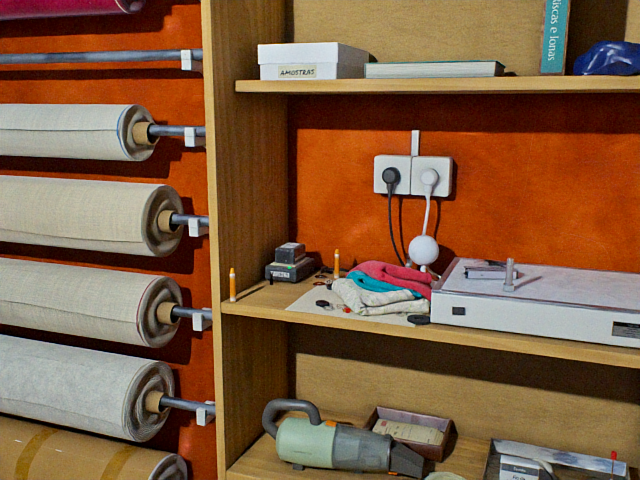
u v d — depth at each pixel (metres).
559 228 1.330
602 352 1.014
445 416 1.495
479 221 1.386
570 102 1.274
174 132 1.443
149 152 1.533
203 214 1.637
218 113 1.191
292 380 1.627
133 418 1.586
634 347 1.019
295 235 1.554
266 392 1.505
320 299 1.277
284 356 1.593
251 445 1.438
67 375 1.624
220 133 1.204
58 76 1.713
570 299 1.069
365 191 1.466
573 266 1.335
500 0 1.272
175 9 1.547
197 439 1.794
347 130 1.452
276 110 1.432
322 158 1.488
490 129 1.339
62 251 1.833
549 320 1.056
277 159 1.459
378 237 1.478
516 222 1.359
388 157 1.388
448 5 1.309
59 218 1.513
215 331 1.273
